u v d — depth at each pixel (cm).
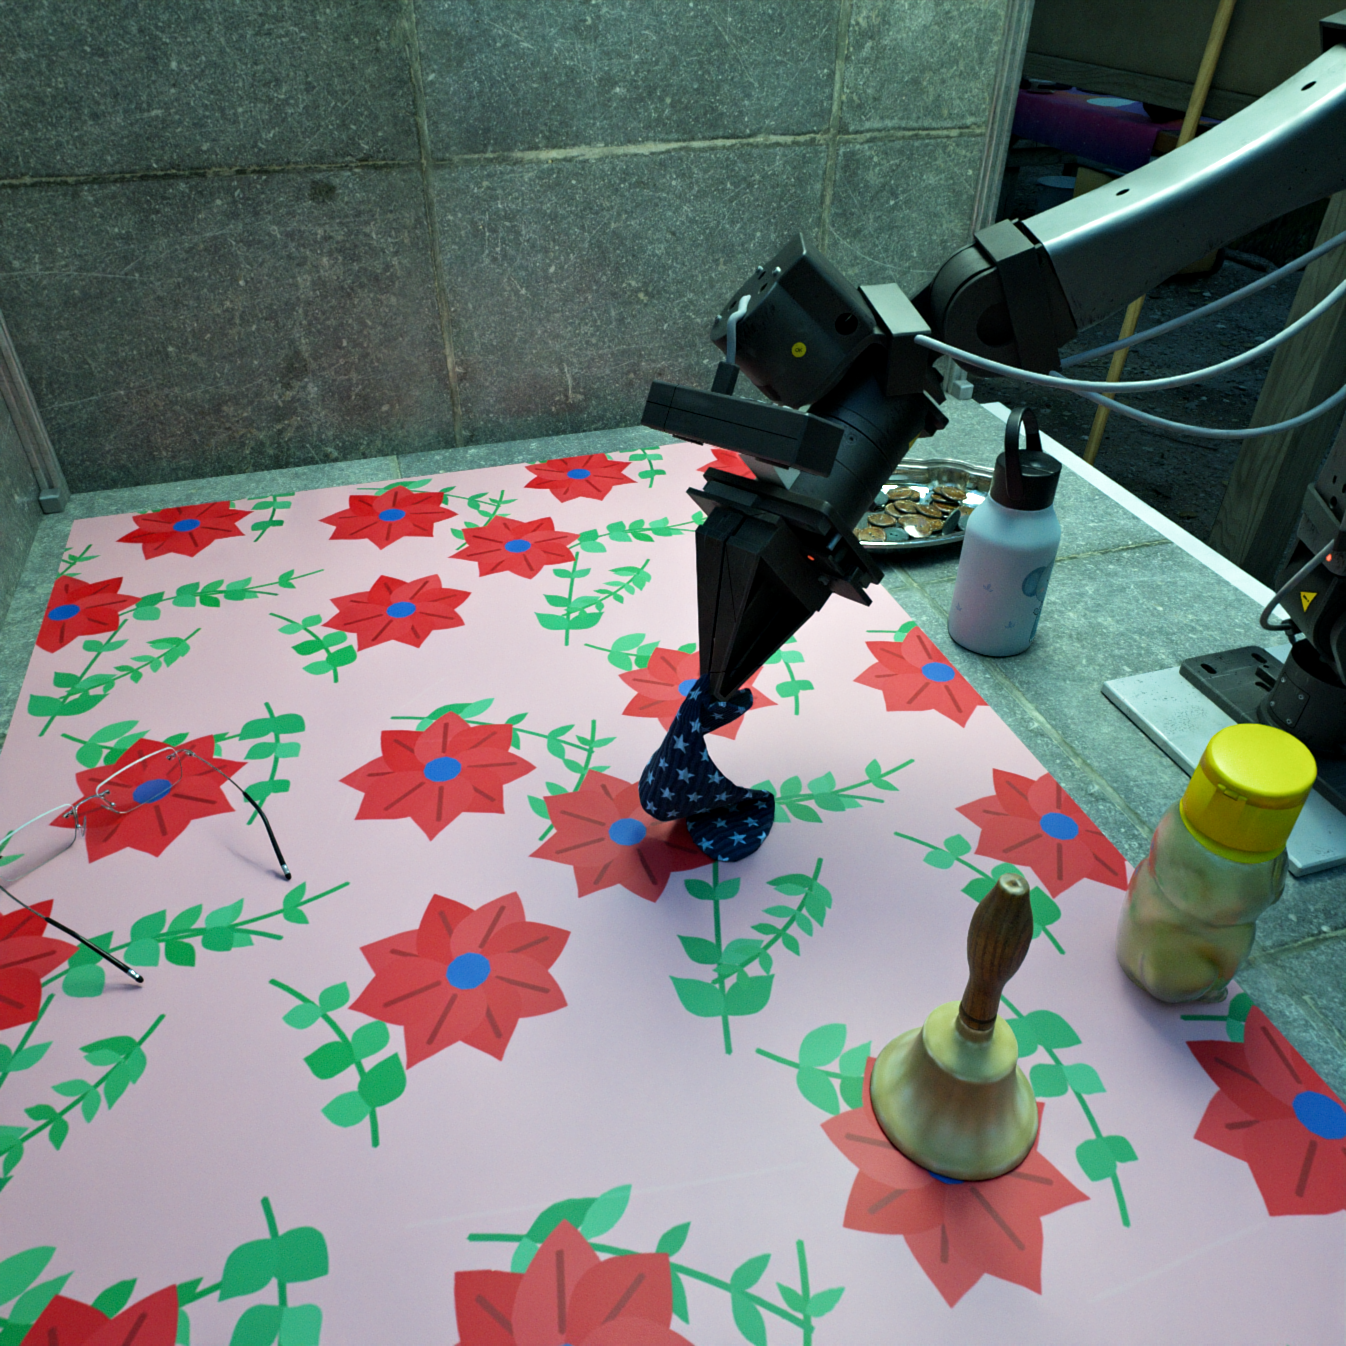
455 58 92.6
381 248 99.8
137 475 105.1
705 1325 43.7
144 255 94.2
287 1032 54.8
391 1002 56.4
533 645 83.5
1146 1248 46.3
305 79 90.2
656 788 63.3
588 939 59.9
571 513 101.5
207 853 65.1
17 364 94.9
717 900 62.3
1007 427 73.8
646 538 97.6
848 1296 44.6
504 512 101.6
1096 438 225.3
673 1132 50.5
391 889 62.8
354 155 94.6
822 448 50.1
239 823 67.2
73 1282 44.9
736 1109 51.5
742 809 67.9
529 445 114.4
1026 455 76.9
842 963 58.7
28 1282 44.9
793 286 54.0
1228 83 188.8
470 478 107.5
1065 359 54.7
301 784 70.2
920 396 58.5
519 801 69.0
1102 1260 45.9
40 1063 53.3
